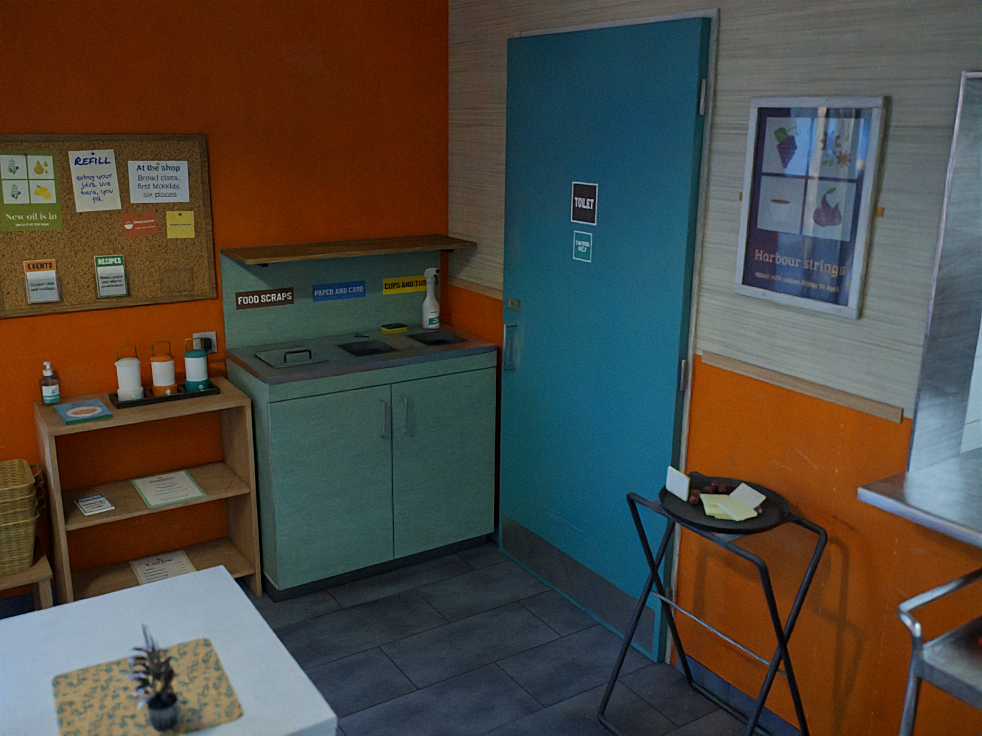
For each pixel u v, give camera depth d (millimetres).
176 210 3411
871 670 2484
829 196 2386
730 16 2593
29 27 3033
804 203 2454
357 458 3525
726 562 2893
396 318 4012
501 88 3589
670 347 2901
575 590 3522
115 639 1947
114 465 3514
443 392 3672
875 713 2491
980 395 2623
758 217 2591
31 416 3312
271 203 3614
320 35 3567
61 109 3139
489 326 3897
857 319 2375
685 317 2854
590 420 3302
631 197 2961
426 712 2907
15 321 3212
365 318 3929
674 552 3076
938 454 2350
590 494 3361
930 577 2297
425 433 3670
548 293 3415
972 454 2425
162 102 3310
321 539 3520
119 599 2106
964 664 1791
